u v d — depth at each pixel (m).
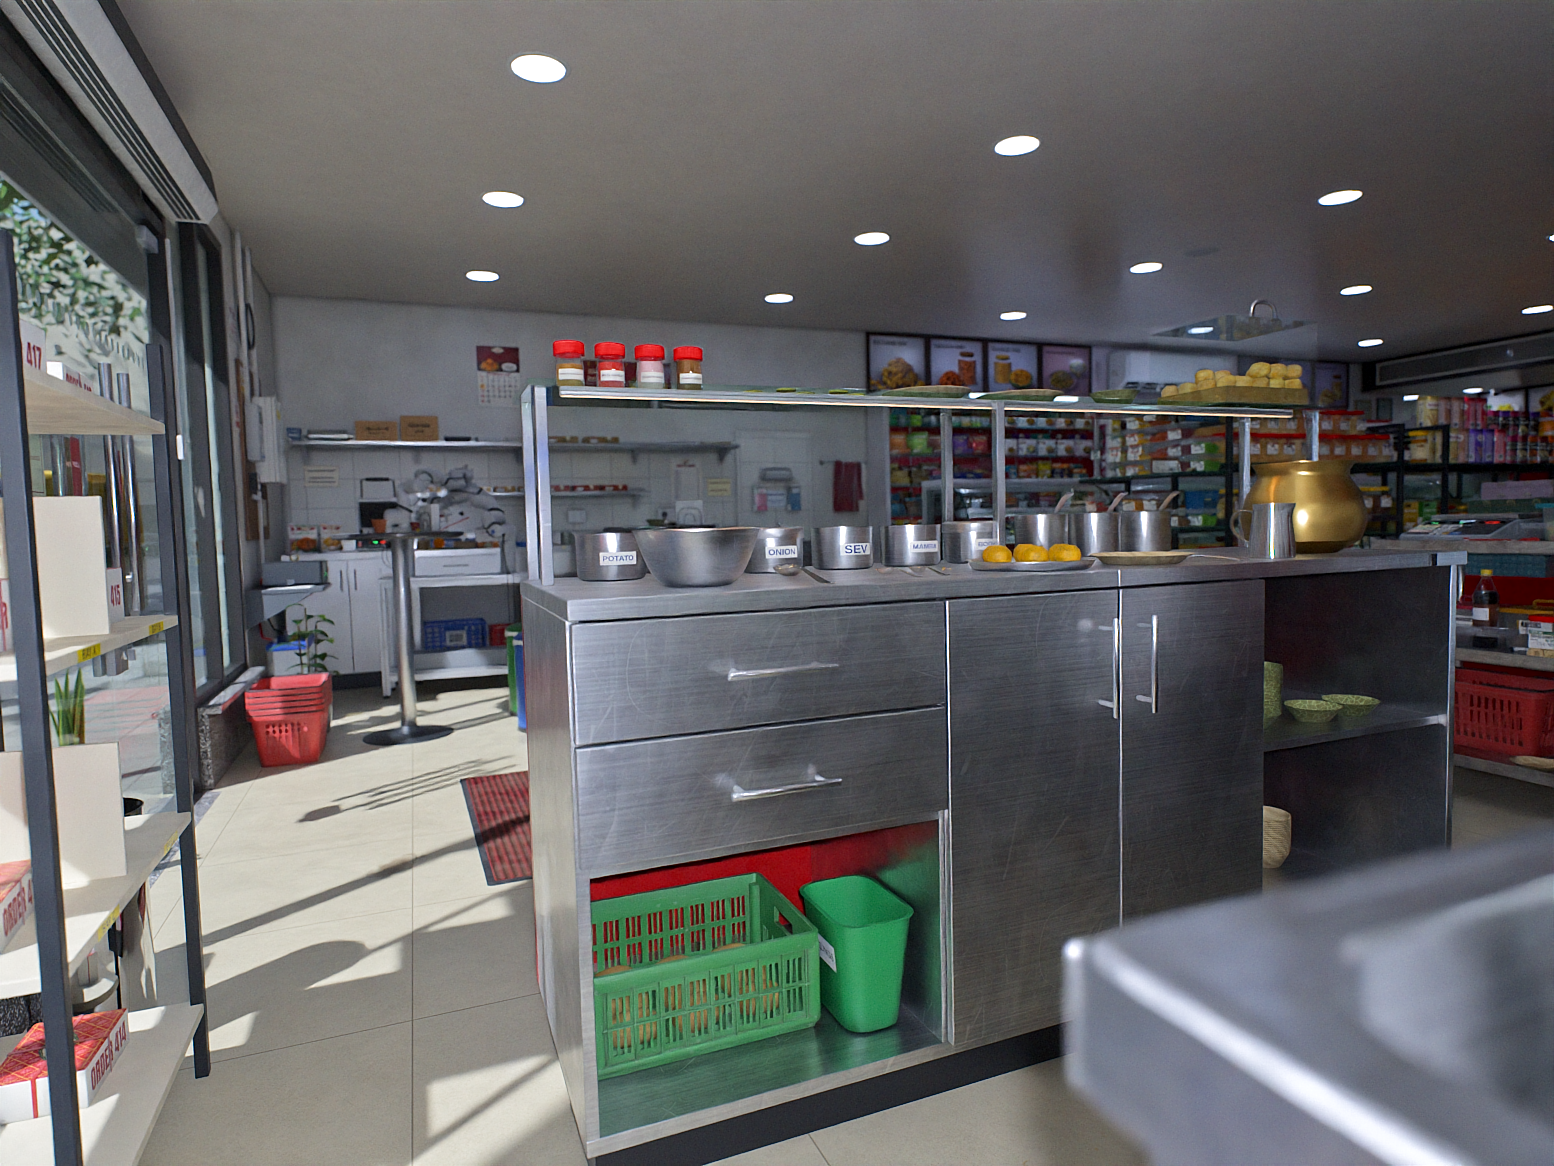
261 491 5.151
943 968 1.490
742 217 4.764
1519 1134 0.195
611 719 1.241
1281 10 2.924
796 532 1.729
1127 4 2.867
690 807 1.290
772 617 1.324
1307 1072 0.216
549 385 6.723
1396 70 3.346
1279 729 1.880
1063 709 1.533
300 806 3.311
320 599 5.641
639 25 2.915
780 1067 1.440
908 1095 1.535
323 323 6.141
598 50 3.061
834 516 7.659
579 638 1.219
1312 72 3.345
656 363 1.669
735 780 1.314
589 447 6.704
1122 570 1.568
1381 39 3.122
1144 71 3.304
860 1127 1.478
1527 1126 0.197
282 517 6.076
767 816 1.336
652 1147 1.366
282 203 4.392
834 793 1.376
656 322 7.005
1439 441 4.720
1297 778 2.298
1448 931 0.299
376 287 5.933
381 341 6.281
